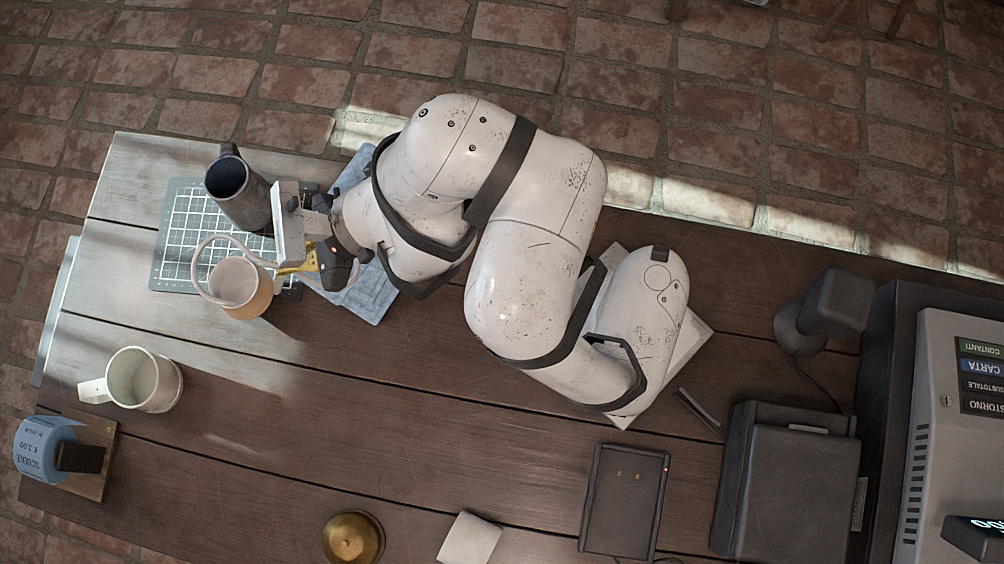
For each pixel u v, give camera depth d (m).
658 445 0.967
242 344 1.006
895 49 2.151
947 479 0.778
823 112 2.094
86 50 2.190
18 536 1.804
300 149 2.080
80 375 0.996
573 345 0.576
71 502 0.950
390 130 2.089
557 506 0.949
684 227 1.041
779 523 0.810
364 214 0.764
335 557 0.895
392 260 0.731
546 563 0.931
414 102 2.111
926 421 0.812
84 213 2.044
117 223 1.055
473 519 0.897
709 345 0.999
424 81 2.128
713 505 0.946
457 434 0.974
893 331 0.892
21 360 1.936
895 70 2.132
